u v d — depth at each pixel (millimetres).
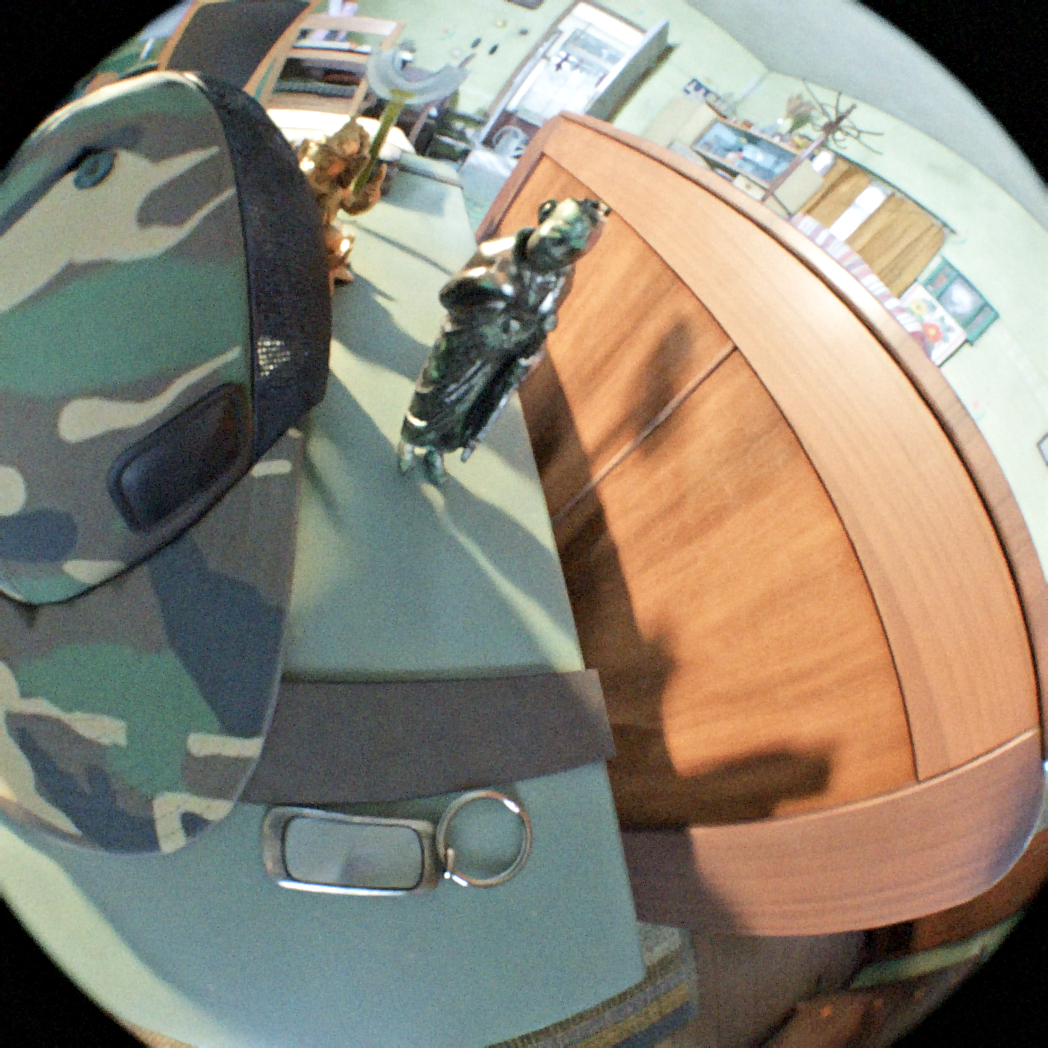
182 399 67
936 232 940
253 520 107
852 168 1265
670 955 502
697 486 257
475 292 105
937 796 90
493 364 124
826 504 180
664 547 277
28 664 52
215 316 63
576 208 85
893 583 138
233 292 64
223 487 101
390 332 207
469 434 159
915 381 122
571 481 374
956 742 93
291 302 85
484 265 100
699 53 1473
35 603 58
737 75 1606
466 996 75
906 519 135
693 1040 357
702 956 521
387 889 87
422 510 163
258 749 89
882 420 145
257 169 52
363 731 111
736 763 204
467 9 1151
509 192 547
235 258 59
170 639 83
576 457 370
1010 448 882
